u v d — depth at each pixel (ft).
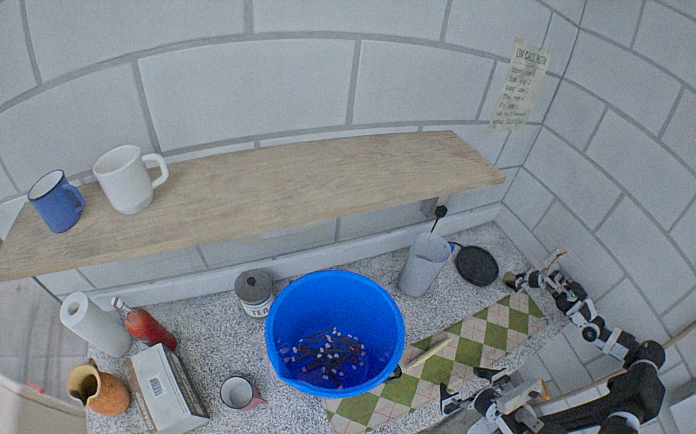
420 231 3.109
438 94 1.924
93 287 1.960
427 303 2.685
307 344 2.205
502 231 3.577
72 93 0.968
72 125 1.078
